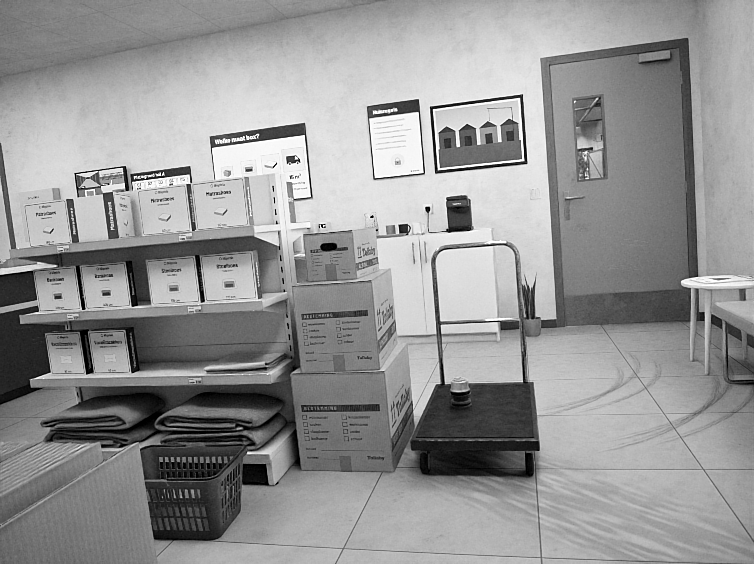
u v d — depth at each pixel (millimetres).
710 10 3949
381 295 2450
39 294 2631
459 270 4455
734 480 1994
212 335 2677
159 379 2455
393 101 4866
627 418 2667
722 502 1861
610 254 4607
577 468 2215
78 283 2573
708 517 1784
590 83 4481
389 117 4876
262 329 2612
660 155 4428
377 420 2323
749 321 2515
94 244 2447
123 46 5265
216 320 2662
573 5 4444
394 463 2351
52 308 2622
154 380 2462
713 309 2971
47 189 5673
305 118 5064
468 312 4479
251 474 2332
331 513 2050
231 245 2596
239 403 2505
